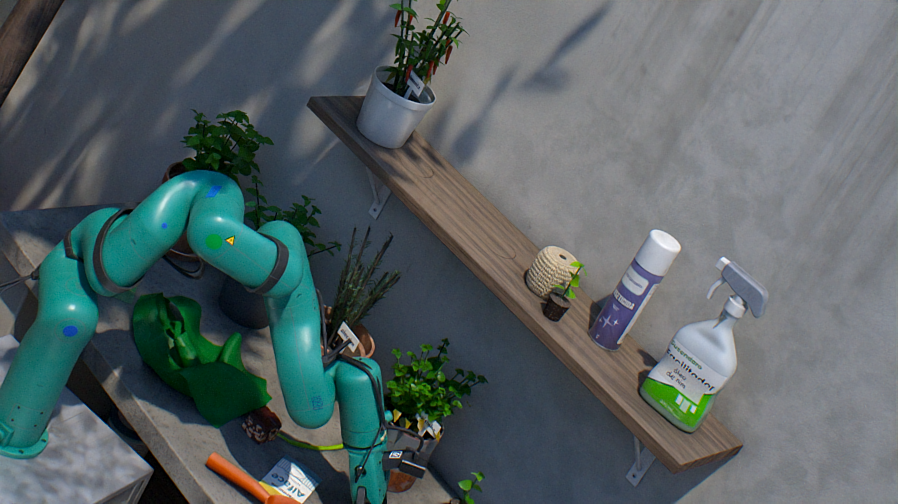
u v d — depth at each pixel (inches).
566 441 112.66
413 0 123.33
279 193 132.42
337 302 118.46
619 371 104.51
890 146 97.50
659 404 101.85
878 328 97.65
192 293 126.20
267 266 99.60
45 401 105.85
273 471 111.70
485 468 117.34
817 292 100.38
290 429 116.75
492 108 117.91
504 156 117.04
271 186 133.07
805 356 100.79
